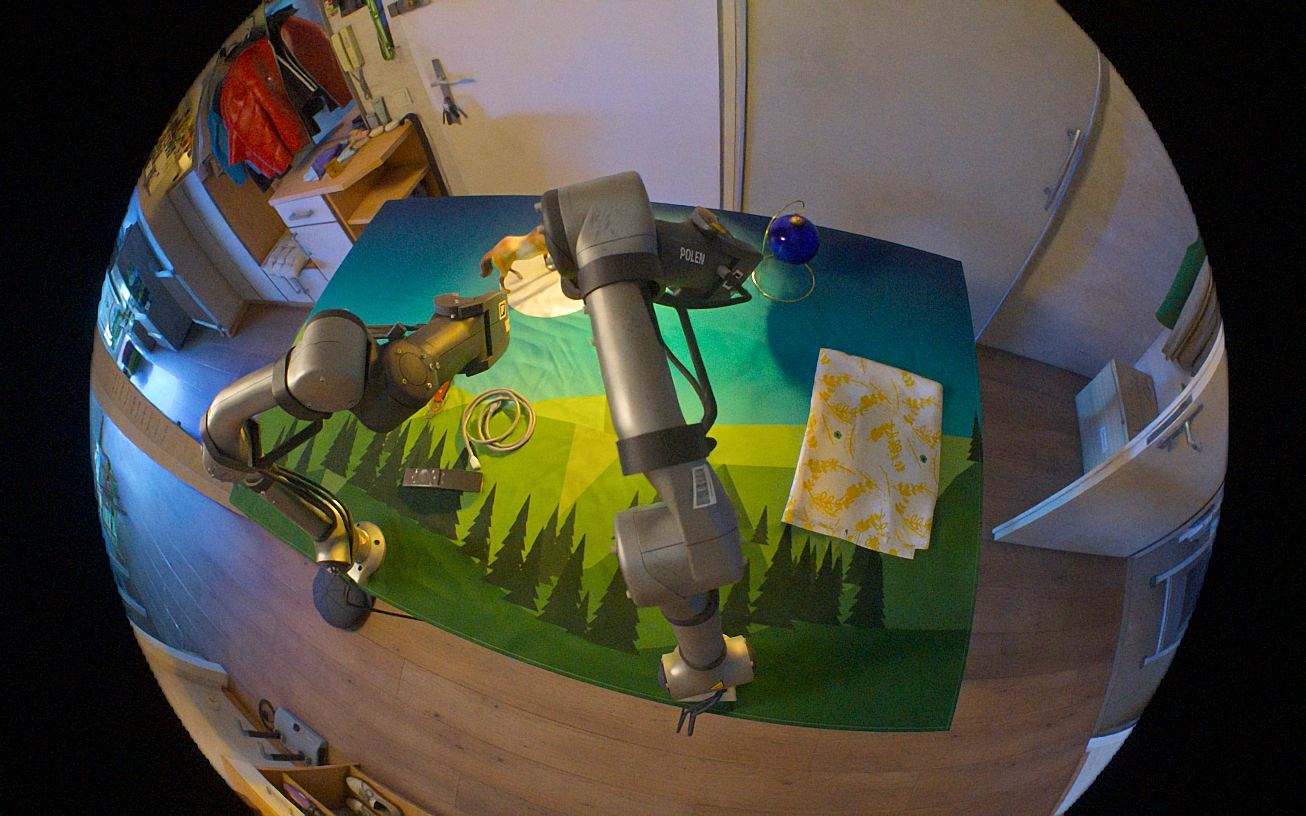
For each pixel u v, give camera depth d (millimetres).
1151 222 825
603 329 287
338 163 1309
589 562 750
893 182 1269
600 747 1297
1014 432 1638
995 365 1779
